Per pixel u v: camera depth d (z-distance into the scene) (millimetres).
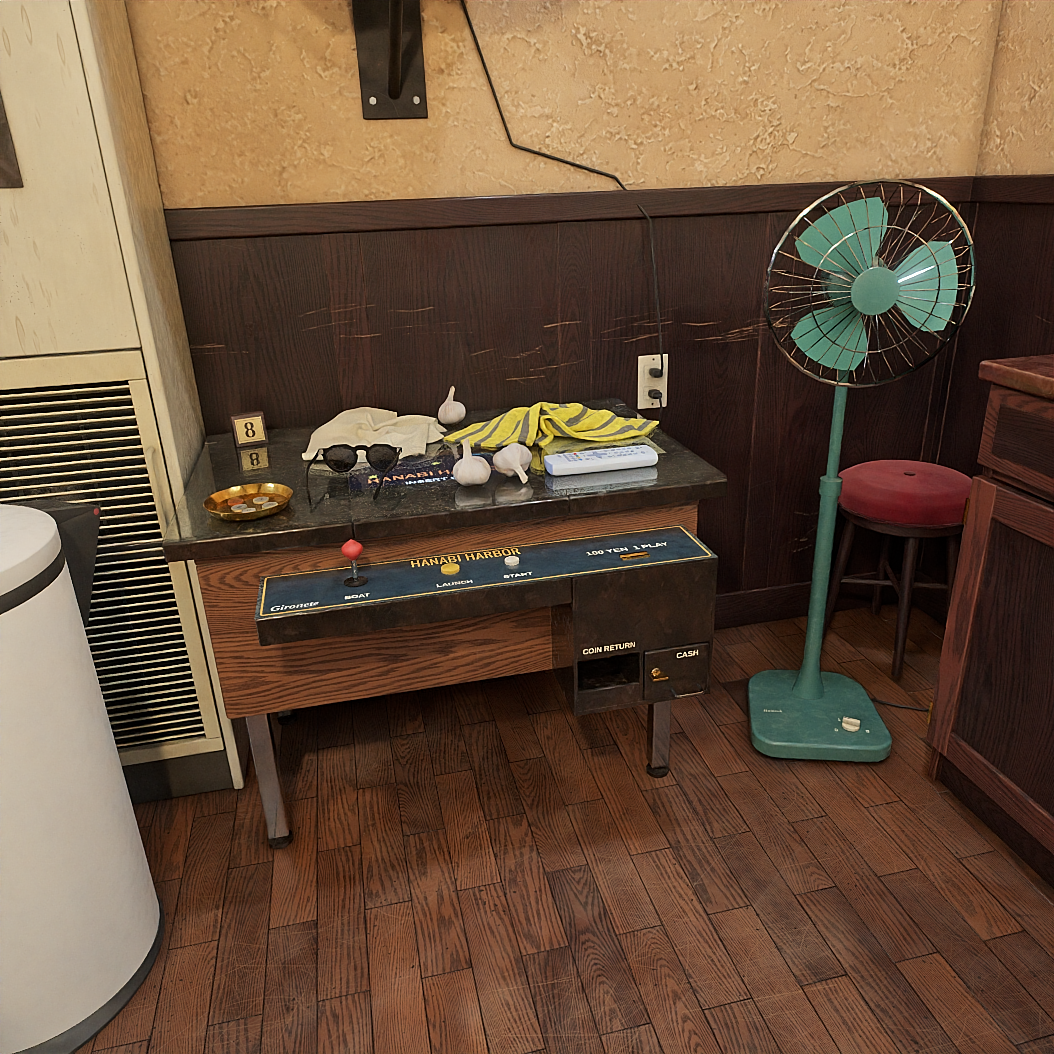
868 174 1810
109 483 1489
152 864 1465
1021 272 1764
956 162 1845
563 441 1566
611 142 1667
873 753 1625
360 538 1236
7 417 1300
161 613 1598
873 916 1309
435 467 1563
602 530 1368
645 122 1668
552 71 1596
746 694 1879
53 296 1252
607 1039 1138
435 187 1624
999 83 1770
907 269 1379
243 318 1626
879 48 1718
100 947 1171
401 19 1370
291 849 1486
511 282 1716
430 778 1651
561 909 1343
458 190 1636
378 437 1567
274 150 1539
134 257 1258
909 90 1763
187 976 1253
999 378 1270
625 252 1747
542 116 1621
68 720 1083
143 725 1543
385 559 1300
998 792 1397
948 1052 1104
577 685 1298
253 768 1699
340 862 1454
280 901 1379
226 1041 1155
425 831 1516
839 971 1222
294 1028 1169
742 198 1747
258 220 1558
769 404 1949
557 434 1557
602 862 1433
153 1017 1192
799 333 1415
